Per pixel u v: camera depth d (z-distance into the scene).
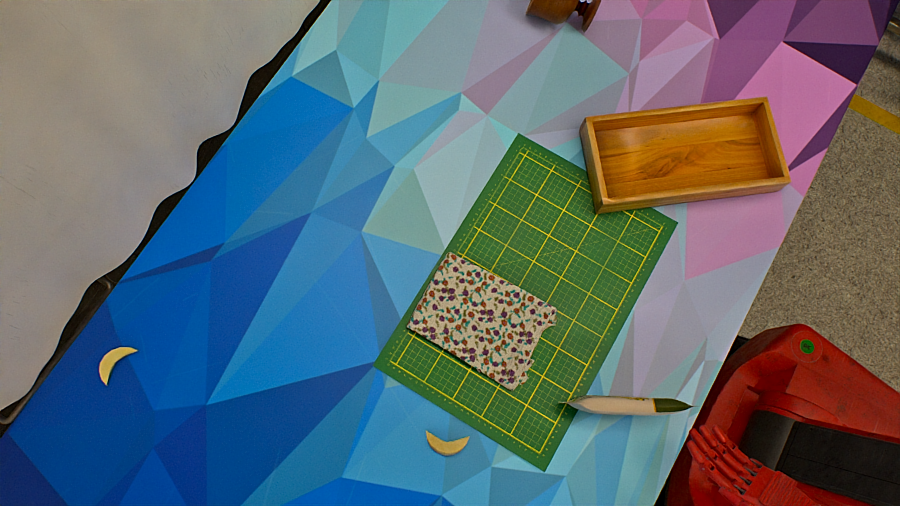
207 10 0.933
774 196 1.119
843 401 1.367
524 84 1.156
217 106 1.048
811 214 1.872
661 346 1.049
